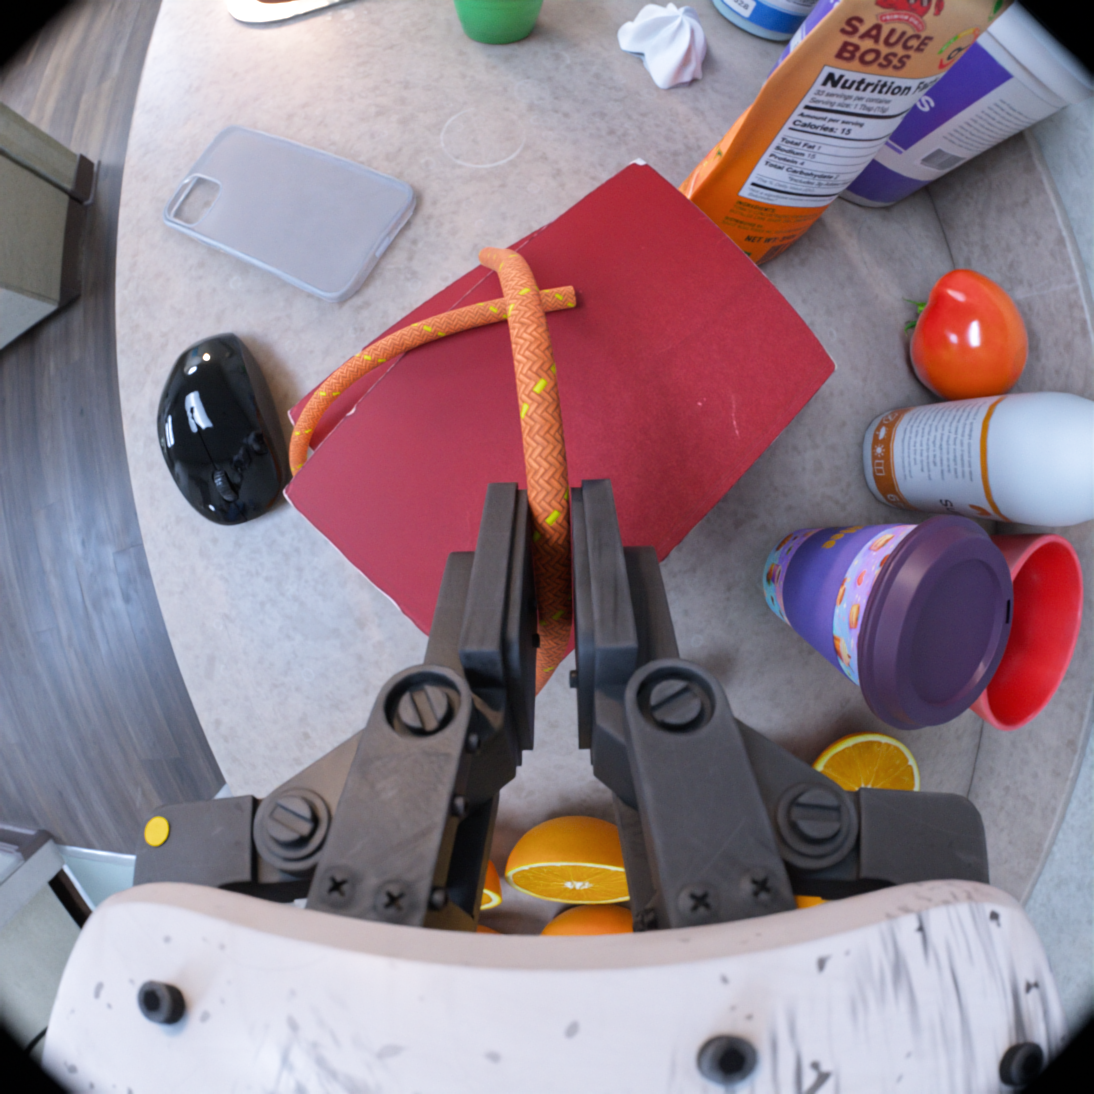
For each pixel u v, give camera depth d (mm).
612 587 65
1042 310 175
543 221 217
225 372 184
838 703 266
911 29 57
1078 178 115
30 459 975
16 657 1046
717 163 140
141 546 1050
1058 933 167
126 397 210
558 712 251
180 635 230
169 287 203
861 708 268
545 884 229
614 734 57
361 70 192
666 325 153
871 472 236
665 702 55
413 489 155
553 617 96
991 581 139
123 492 1026
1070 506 124
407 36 190
